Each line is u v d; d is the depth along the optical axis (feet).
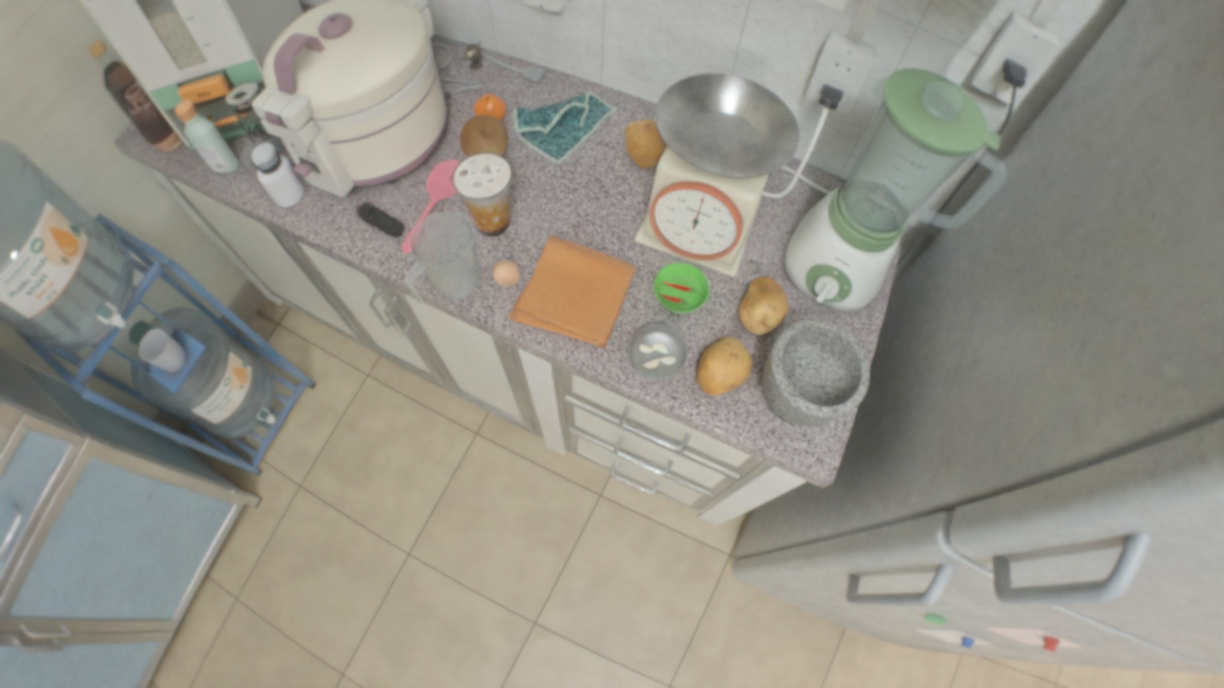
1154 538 1.034
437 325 3.807
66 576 2.975
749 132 2.751
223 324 5.380
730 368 2.676
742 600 4.976
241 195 3.304
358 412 5.596
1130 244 1.334
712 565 5.104
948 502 1.889
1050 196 1.942
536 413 4.519
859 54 2.543
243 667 4.535
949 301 2.682
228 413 4.746
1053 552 1.374
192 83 2.966
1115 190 1.484
